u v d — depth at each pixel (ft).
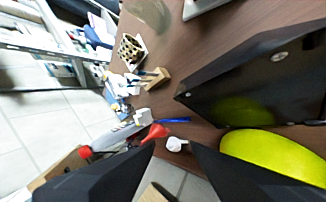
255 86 0.192
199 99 0.280
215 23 0.353
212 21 0.356
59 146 1.469
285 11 0.249
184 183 0.604
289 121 0.275
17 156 1.187
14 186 1.090
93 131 1.869
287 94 0.191
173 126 0.830
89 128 1.845
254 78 0.176
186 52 0.472
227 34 0.344
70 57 1.170
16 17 1.818
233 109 0.286
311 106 0.205
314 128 0.301
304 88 0.171
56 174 0.578
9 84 1.401
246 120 0.330
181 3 0.398
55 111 1.616
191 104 0.318
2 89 1.280
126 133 0.958
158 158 1.001
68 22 2.609
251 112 0.279
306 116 0.238
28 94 1.488
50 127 1.493
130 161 0.170
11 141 1.205
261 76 0.169
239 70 0.168
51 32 1.607
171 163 0.806
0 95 1.303
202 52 0.424
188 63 0.490
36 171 1.232
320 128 0.293
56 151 1.425
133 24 0.631
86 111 1.940
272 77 0.166
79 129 1.732
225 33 0.346
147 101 0.950
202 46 0.414
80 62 1.318
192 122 0.653
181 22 0.429
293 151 0.235
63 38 1.169
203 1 0.331
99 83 2.429
